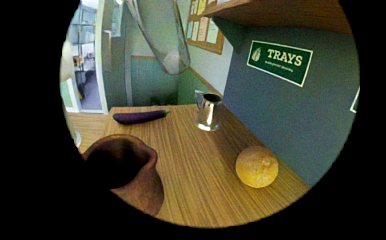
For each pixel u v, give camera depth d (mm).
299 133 301
